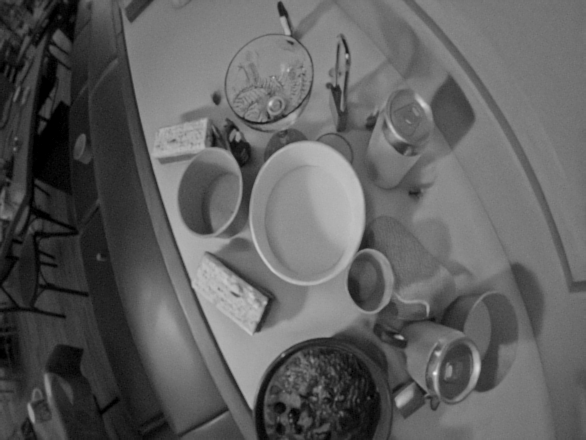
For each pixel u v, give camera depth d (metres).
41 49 0.948
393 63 0.380
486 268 0.303
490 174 0.280
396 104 0.239
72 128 1.029
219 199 0.361
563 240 0.164
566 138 0.133
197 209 0.349
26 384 1.226
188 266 0.355
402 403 0.269
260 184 0.312
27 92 0.818
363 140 0.362
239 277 0.312
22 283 0.902
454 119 0.308
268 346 0.322
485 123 0.228
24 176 0.680
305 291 0.331
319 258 0.329
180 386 0.365
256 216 0.312
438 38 0.238
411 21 0.259
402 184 0.343
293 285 0.334
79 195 0.918
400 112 0.237
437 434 0.265
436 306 0.265
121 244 0.431
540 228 0.191
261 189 0.319
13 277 1.488
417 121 0.234
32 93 0.826
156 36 0.472
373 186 0.348
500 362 0.230
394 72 0.380
